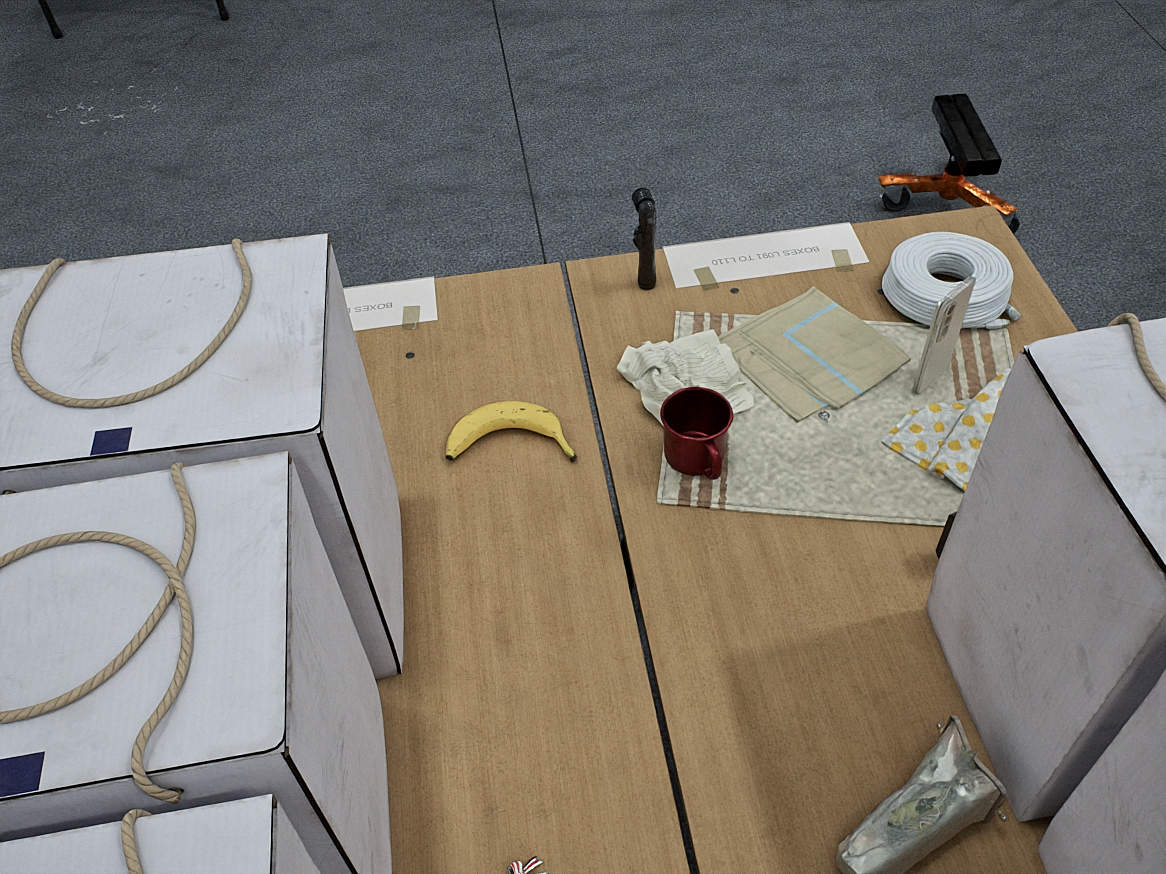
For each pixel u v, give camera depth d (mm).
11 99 3365
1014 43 3343
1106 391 855
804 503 1312
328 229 2874
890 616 1208
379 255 2794
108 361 925
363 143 3133
